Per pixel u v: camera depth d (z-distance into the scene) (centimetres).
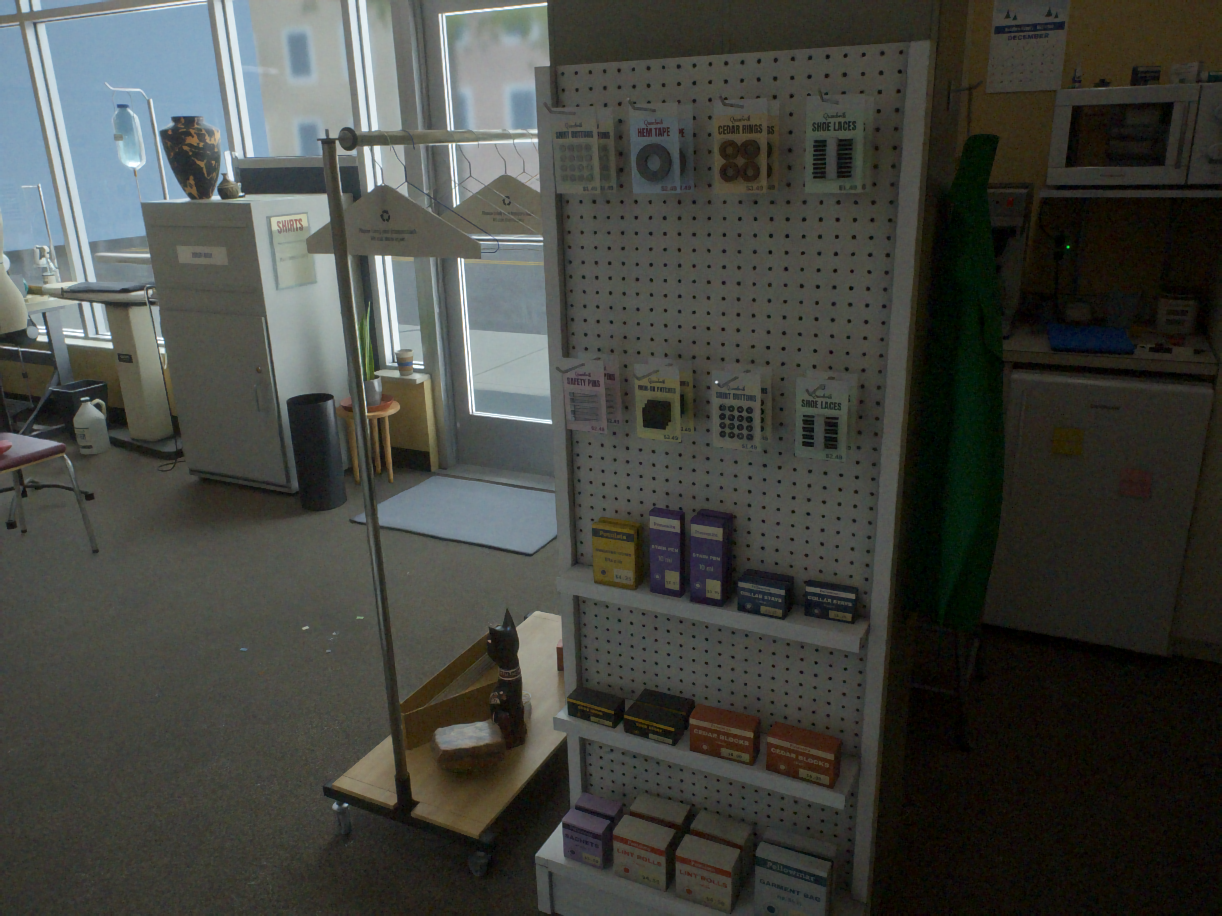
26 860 213.6
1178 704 258.5
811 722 172.5
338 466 414.9
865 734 166.0
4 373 593.3
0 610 331.9
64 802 232.4
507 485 438.5
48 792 236.3
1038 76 297.9
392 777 218.1
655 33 151.1
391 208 178.9
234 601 333.5
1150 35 282.3
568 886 190.8
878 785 171.6
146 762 246.8
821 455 147.2
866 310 145.9
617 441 173.0
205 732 258.8
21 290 520.0
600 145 153.9
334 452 411.4
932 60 131.8
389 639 194.8
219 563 364.6
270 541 383.6
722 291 155.4
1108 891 196.1
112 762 247.2
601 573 175.2
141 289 473.8
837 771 163.3
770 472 161.3
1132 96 255.4
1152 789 225.8
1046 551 279.6
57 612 329.2
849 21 138.0
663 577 170.1
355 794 213.6
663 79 149.2
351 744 251.7
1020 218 272.8
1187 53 279.7
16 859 214.0
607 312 166.0
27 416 578.8
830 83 138.4
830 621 160.3
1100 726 250.0
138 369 488.8
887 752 176.6
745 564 168.8
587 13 155.1
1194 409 251.4
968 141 148.4
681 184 150.2
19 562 370.8
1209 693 263.1
